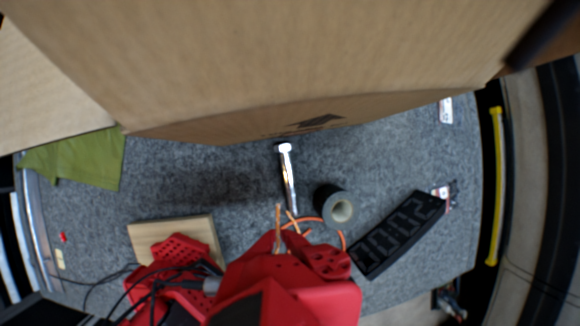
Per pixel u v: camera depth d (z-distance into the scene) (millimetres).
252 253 102
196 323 103
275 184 235
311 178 238
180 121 64
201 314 108
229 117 73
